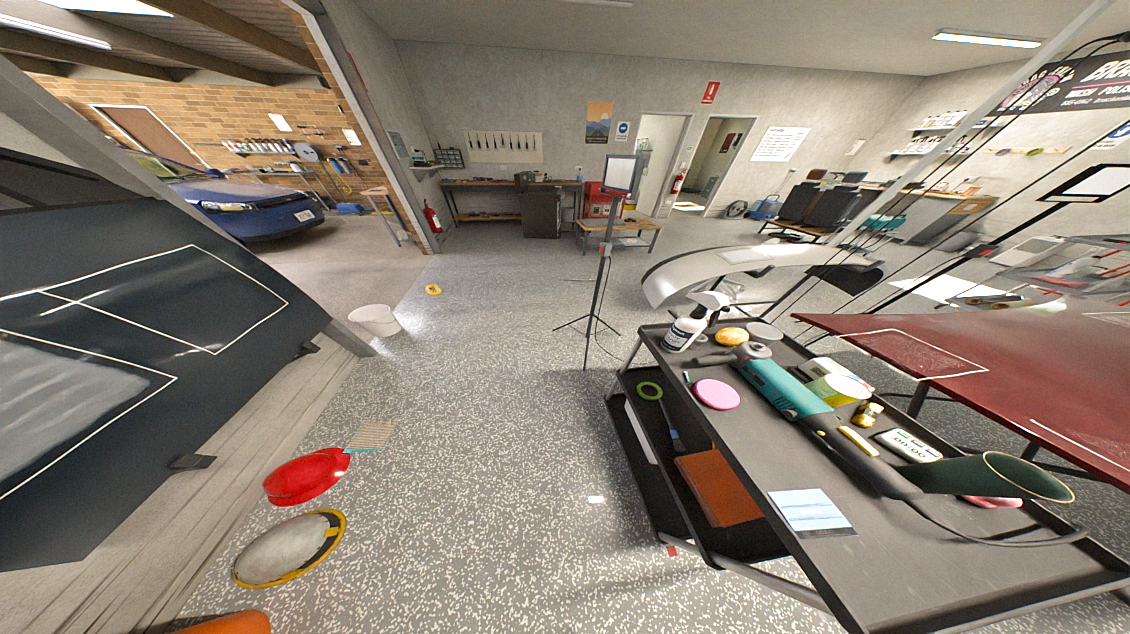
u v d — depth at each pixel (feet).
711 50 10.100
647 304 7.641
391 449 3.846
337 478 3.479
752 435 1.599
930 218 12.151
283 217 10.582
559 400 4.650
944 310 7.611
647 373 3.408
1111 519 3.235
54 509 1.466
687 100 12.332
